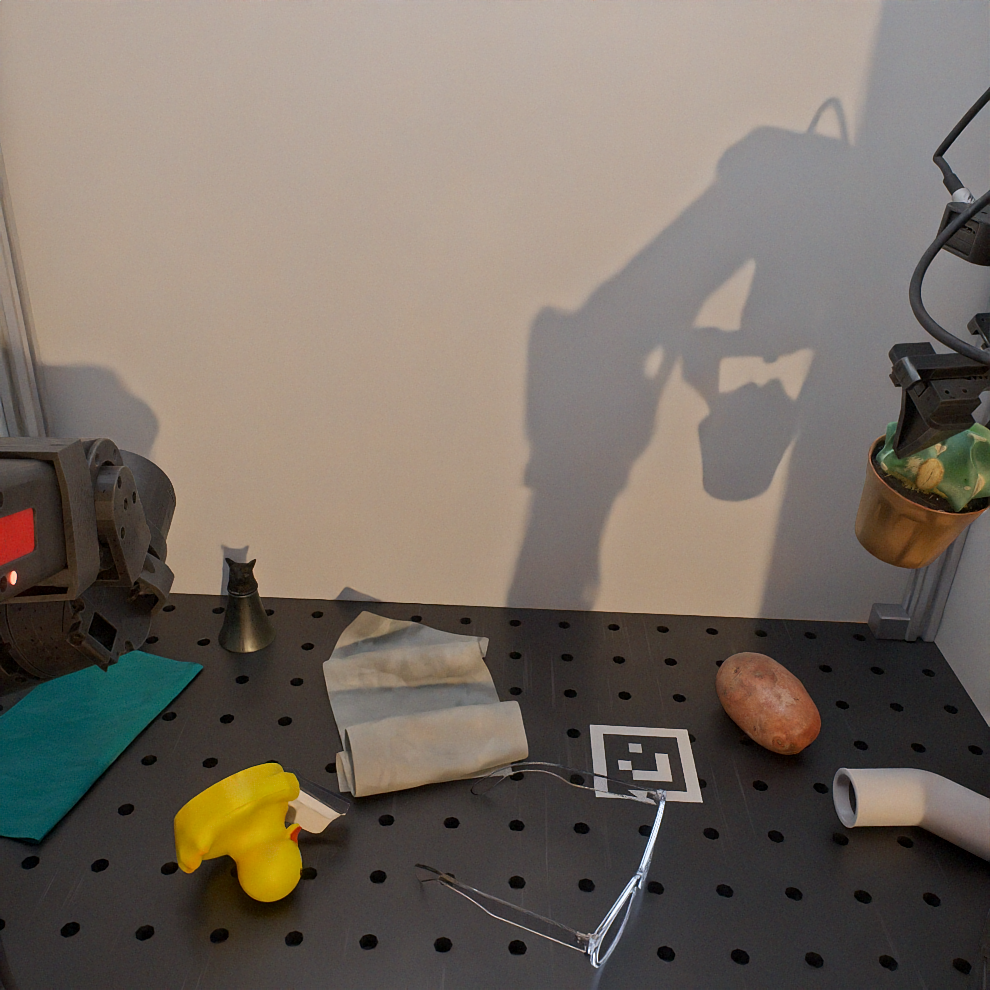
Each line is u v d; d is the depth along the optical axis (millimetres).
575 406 901
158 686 867
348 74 771
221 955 639
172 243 836
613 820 756
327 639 947
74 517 397
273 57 766
